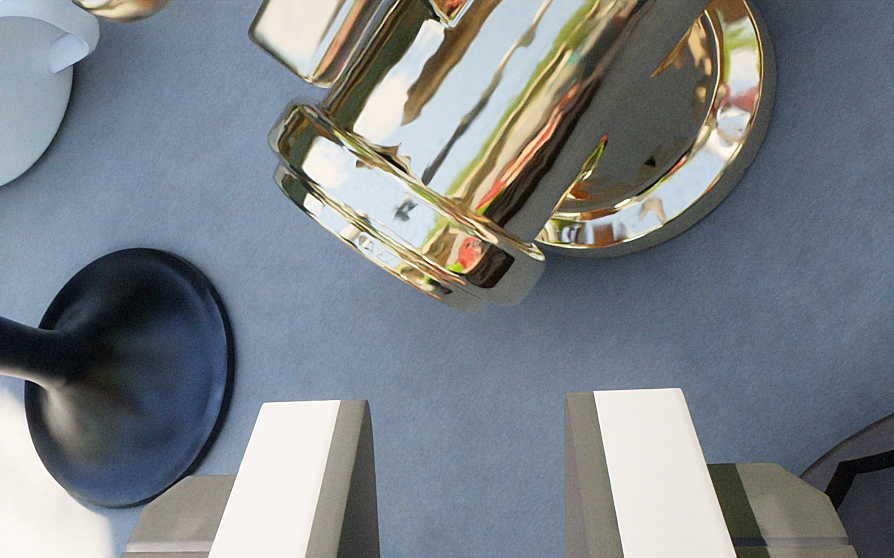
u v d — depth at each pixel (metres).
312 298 0.514
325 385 0.507
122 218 0.574
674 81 0.398
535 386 0.458
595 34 0.371
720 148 0.417
